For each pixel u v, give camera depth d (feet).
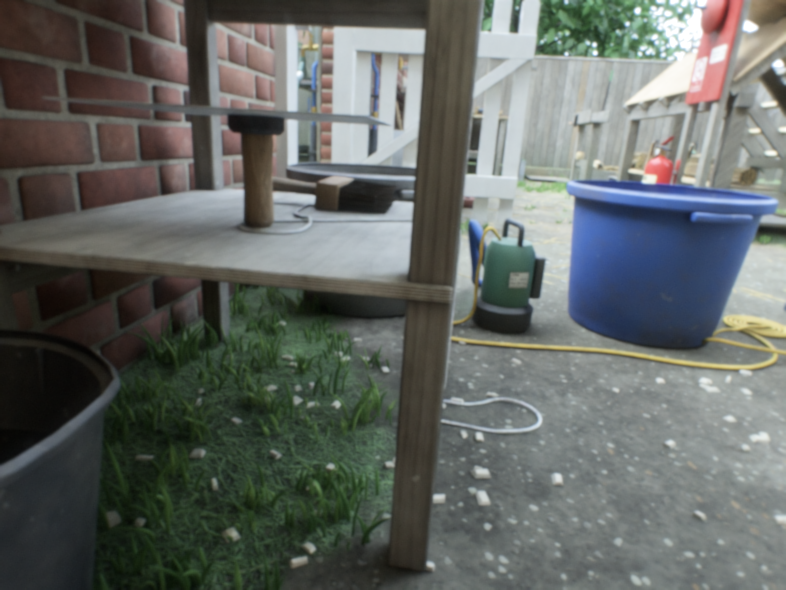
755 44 9.277
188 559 1.784
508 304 4.125
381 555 1.897
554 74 22.855
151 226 2.090
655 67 22.228
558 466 2.489
